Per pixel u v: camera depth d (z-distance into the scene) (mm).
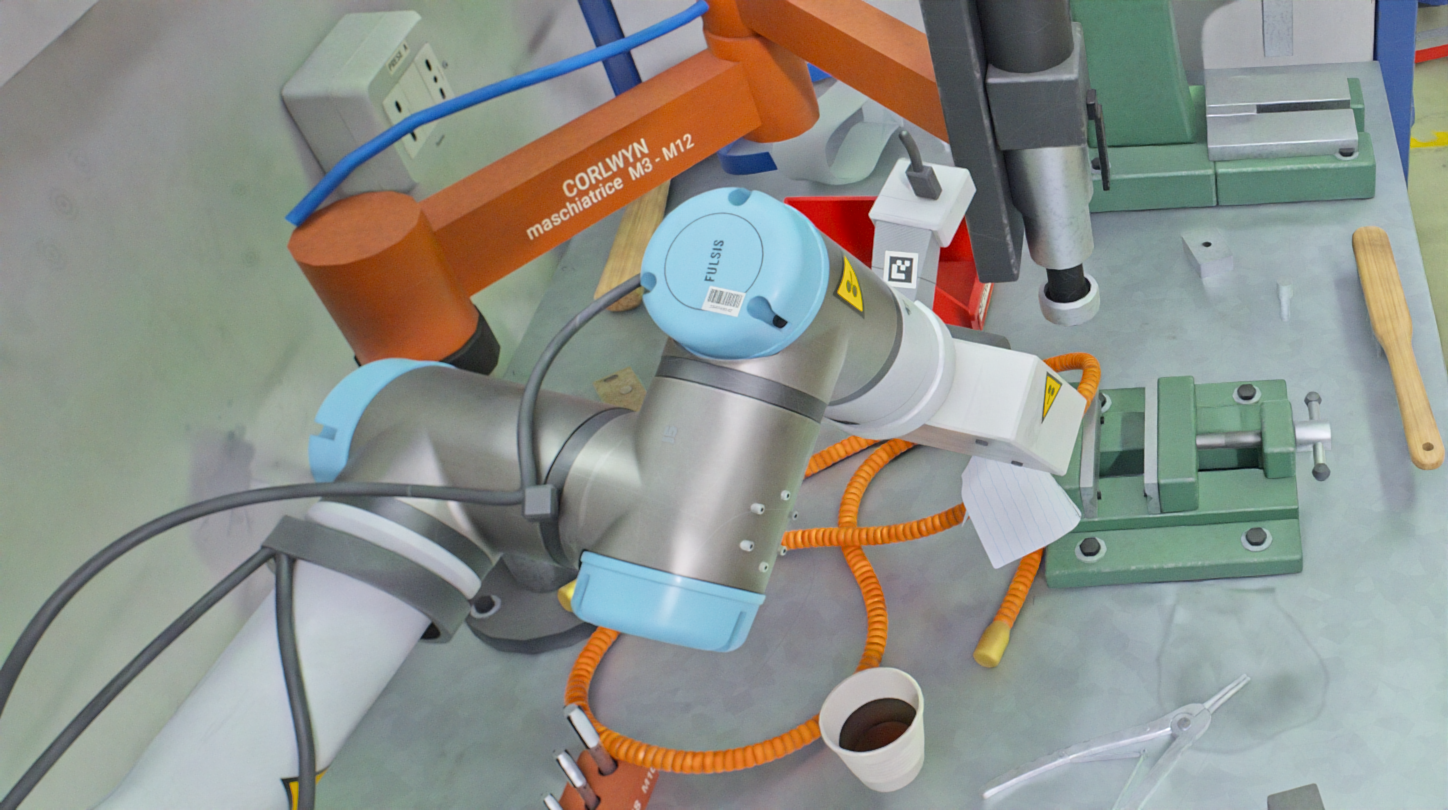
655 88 861
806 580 938
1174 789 821
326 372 897
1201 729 844
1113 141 1229
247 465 821
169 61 778
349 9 942
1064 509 845
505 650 897
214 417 797
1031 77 709
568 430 511
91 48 724
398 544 496
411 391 528
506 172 797
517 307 1142
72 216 706
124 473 730
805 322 511
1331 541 956
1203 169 1211
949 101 711
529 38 1188
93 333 715
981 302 1117
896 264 637
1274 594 924
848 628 908
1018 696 869
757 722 858
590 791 788
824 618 914
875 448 1026
